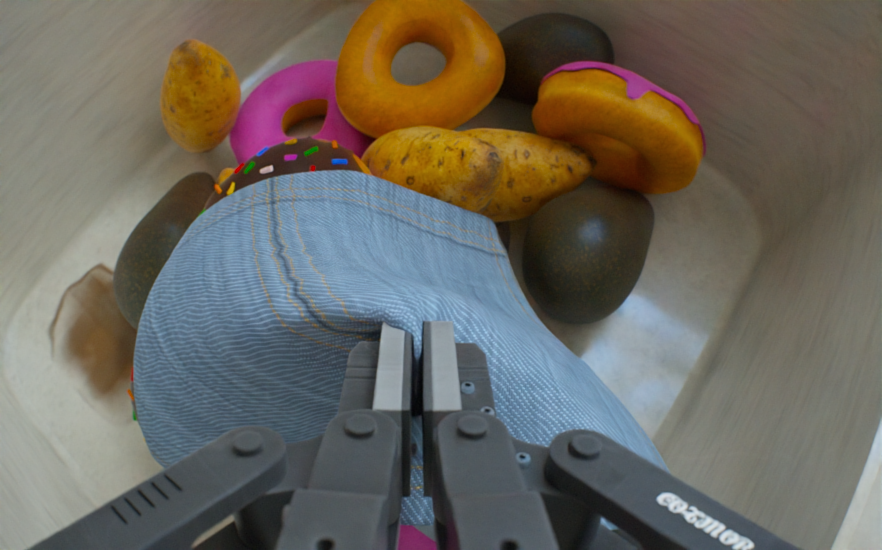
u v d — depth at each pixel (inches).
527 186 12.21
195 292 7.32
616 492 3.30
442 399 4.23
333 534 2.71
